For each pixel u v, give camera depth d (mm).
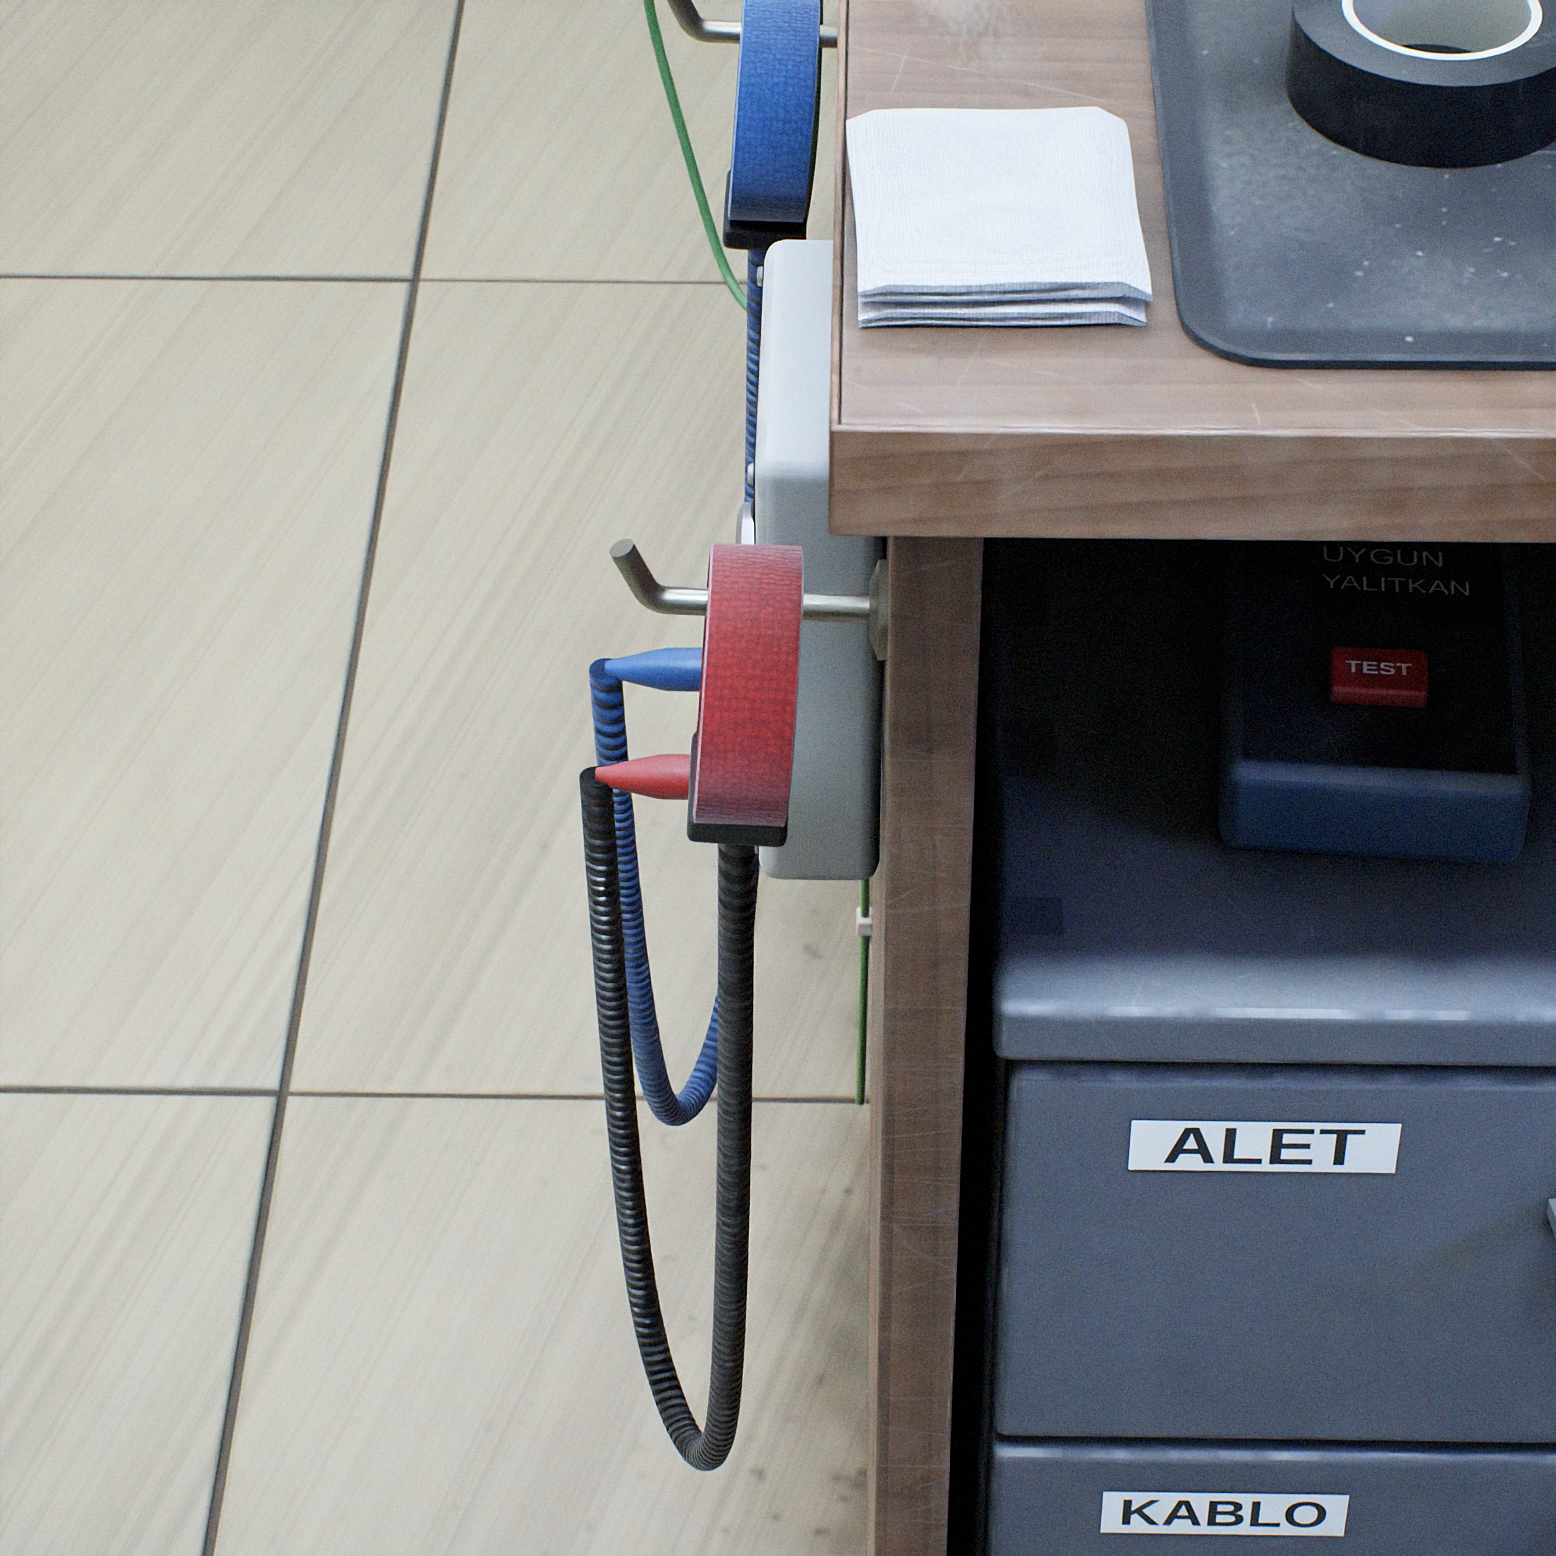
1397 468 739
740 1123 953
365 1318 1556
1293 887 898
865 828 966
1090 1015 870
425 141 2206
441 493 1961
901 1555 987
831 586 917
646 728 1826
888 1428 955
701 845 1765
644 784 987
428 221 2148
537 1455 1505
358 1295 1565
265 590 1904
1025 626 969
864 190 778
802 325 936
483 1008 1688
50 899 1739
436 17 2308
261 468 1977
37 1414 1521
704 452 1986
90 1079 1656
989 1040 953
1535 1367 946
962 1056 872
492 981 1700
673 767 986
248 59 2272
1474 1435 963
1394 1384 951
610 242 2129
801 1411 1521
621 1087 1050
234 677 1854
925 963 853
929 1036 867
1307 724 893
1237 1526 987
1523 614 972
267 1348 1545
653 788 987
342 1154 1623
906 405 742
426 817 1780
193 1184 1611
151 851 1763
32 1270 1576
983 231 762
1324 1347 943
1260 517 747
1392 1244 919
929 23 846
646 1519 1482
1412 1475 974
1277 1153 899
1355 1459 971
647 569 840
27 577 1911
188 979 1701
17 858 1760
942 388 746
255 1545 1473
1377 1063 878
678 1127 1634
